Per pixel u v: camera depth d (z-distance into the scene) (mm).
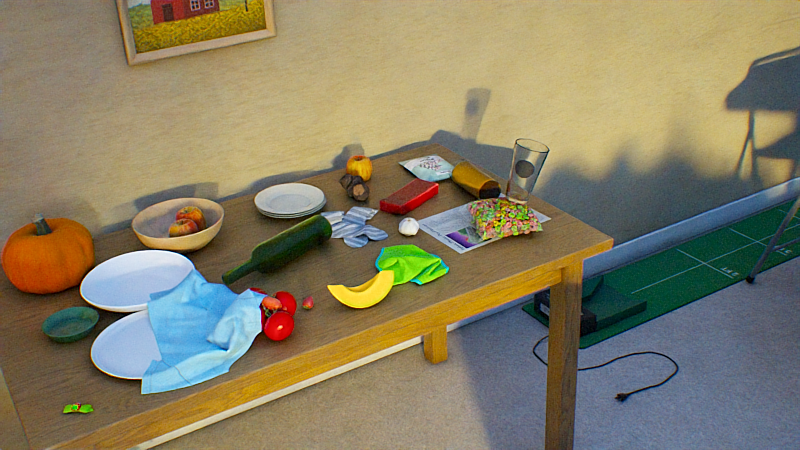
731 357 3060
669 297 3397
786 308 3306
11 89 2211
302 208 2455
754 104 3724
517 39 2962
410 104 2838
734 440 2698
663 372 3005
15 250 2104
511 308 3392
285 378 1980
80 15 2231
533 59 3029
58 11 2201
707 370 3003
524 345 3178
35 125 2272
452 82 2891
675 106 3479
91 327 1979
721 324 3235
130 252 2328
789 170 4023
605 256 3569
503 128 3072
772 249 3373
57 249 2107
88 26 2250
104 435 1720
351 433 2808
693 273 3541
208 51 2434
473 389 2973
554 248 2242
